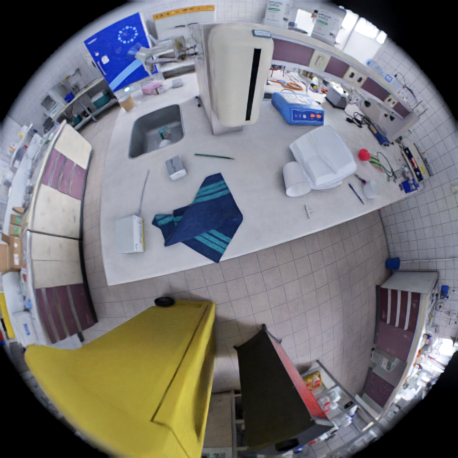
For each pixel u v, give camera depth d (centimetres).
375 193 47.4
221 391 107.7
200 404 38.7
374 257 134.9
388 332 87.0
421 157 38.1
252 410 40.1
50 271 68.7
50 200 77.4
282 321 124.5
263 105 57.5
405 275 95.2
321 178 40.8
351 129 58.6
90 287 124.4
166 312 96.5
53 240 80.4
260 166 50.6
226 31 8.9
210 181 48.4
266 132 53.7
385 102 26.1
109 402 11.6
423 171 41.6
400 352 52.9
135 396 18.6
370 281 129.8
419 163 43.2
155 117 61.6
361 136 58.2
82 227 136.0
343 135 56.6
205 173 49.8
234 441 33.6
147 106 58.2
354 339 116.9
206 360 68.0
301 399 32.9
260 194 48.7
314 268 133.0
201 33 11.5
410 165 55.1
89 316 103.0
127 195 48.4
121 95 144.1
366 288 128.5
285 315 125.5
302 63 22.6
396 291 88.2
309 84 32.4
